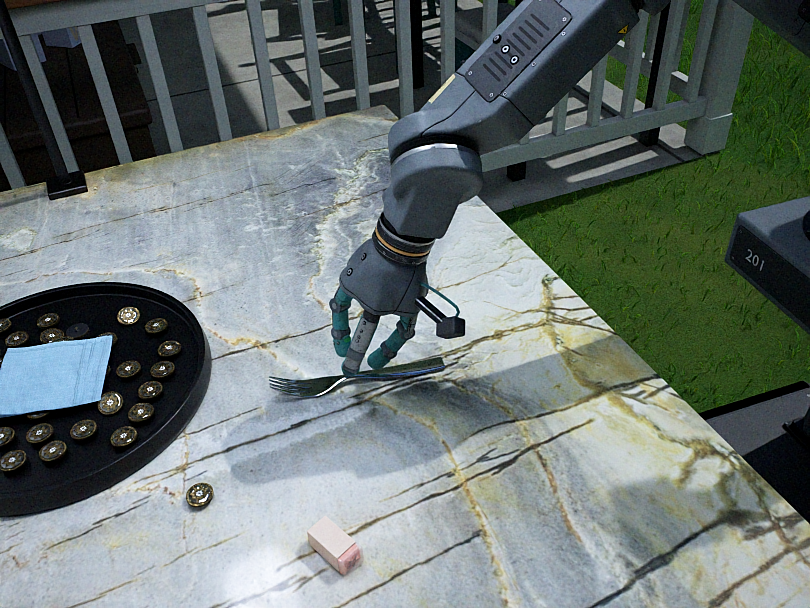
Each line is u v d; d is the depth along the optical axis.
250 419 0.826
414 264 0.733
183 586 0.674
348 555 0.666
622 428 0.793
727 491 0.727
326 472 0.766
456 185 0.671
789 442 1.403
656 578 0.660
